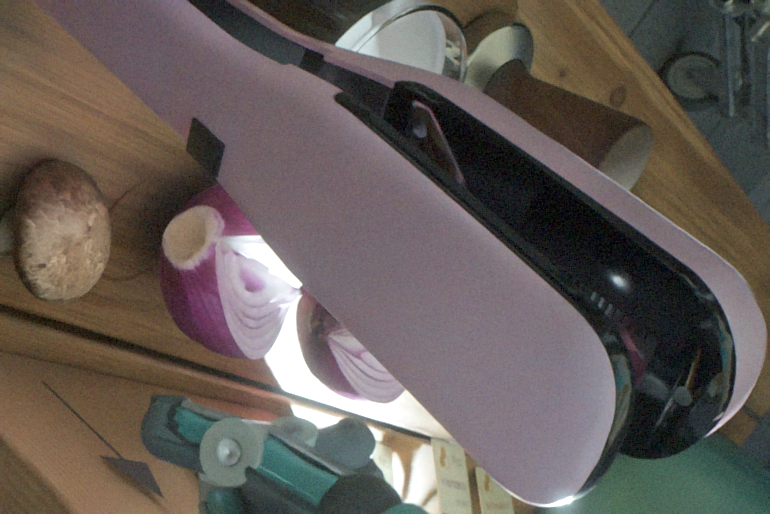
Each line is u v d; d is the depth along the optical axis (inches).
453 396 12.88
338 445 10.47
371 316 13.56
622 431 11.78
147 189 22.23
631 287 12.74
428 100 13.78
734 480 40.08
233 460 9.41
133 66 15.77
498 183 13.50
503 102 24.87
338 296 13.91
